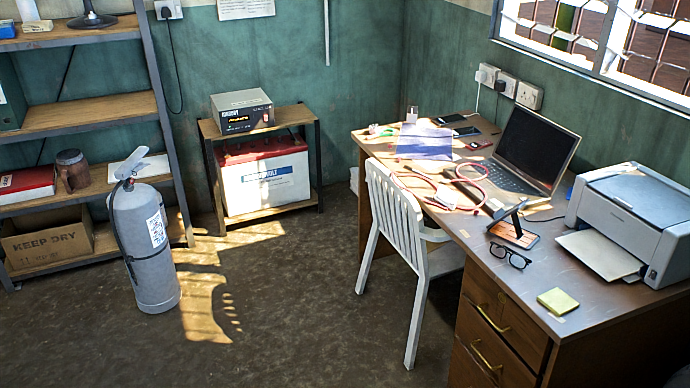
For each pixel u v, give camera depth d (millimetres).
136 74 2553
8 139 2173
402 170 1971
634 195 1459
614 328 1380
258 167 2799
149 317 2355
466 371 1772
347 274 2596
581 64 1922
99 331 2286
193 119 2782
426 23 2767
